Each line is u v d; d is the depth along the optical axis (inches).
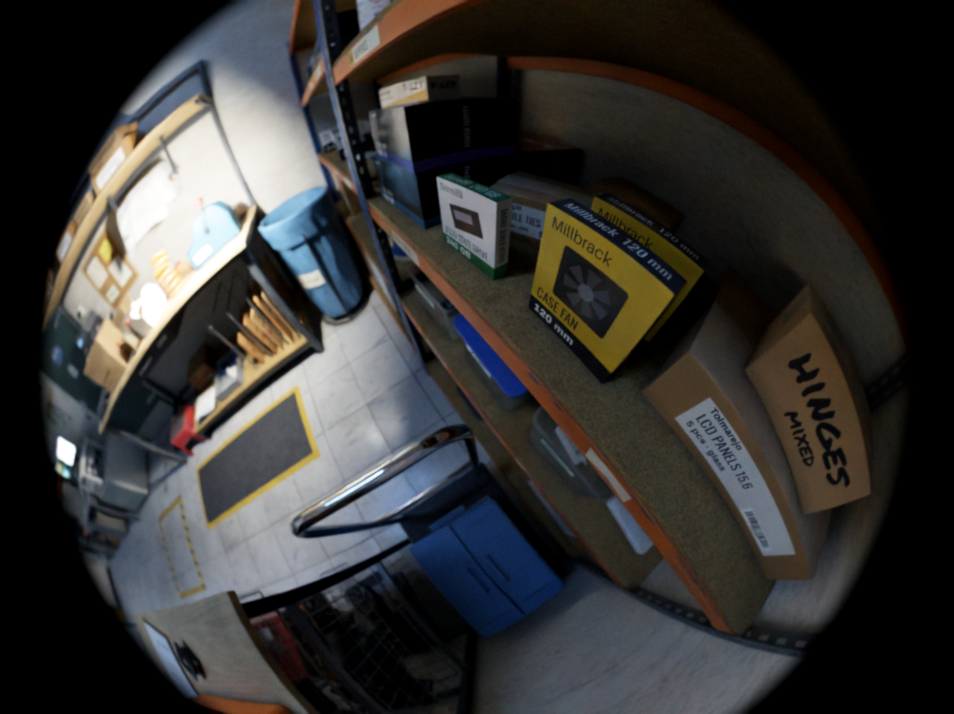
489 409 24.72
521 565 22.87
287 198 40.94
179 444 35.01
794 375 3.73
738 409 5.39
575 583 24.94
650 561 16.01
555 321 10.63
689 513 6.85
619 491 8.89
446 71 19.47
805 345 3.10
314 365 53.76
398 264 34.13
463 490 34.99
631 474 8.03
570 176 18.45
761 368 5.20
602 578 19.95
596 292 7.67
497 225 9.99
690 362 6.65
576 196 12.32
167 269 18.44
